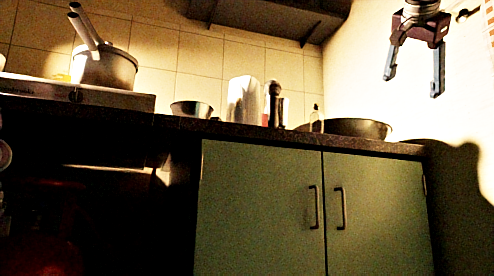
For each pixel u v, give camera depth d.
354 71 1.465
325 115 1.656
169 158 1.122
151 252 1.284
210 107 0.903
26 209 0.866
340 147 0.941
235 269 0.785
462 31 0.981
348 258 0.877
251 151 0.870
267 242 0.823
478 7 0.947
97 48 0.980
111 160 1.172
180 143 0.936
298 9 1.491
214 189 0.817
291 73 1.666
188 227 0.796
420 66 1.113
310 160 0.915
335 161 0.937
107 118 0.772
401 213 0.959
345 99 1.506
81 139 0.920
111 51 1.026
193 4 1.476
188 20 1.575
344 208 0.868
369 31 1.395
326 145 0.928
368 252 0.898
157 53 1.483
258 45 1.649
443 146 0.996
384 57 1.288
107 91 0.902
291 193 0.874
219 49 1.579
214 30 1.603
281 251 0.828
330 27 1.612
